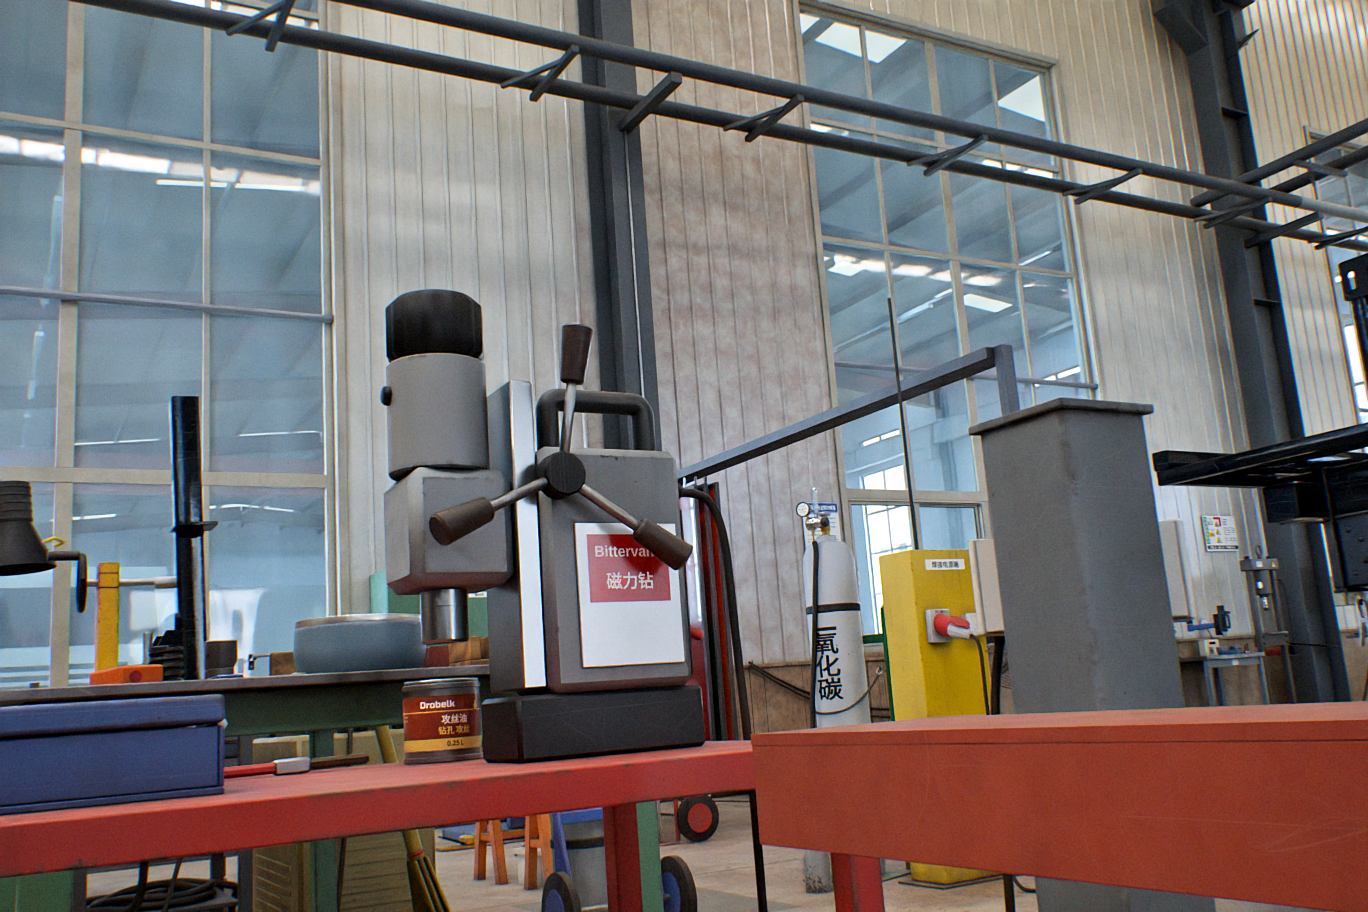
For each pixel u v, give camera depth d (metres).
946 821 0.552
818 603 5.051
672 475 1.136
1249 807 0.421
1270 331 14.465
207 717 0.877
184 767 0.867
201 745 0.875
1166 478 5.100
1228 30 15.160
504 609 1.077
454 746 1.179
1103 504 0.990
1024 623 1.017
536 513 1.072
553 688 1.044
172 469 2.846
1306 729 0.404
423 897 2.855
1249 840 0.420
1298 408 14.177
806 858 4.633
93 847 0.727
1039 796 0.504
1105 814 0.474
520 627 1.045
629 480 1.113
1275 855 0.412
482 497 1.003
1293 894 0.406
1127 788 0.466
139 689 1.270
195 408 2.871
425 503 1.019
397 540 1.044
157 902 3.252
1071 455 0.985
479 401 1.073
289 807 0.784
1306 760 0.403
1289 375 14.289
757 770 0.687
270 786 0.937
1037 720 0.583
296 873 3.313
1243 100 14.943
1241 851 0.423
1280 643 13.048
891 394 5.545
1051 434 0.998
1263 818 0.416
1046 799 0.501
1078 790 0.486
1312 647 13.642
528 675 1.038
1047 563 0.997
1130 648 0.972
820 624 5.034
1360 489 5.119
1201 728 0.438
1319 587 13.879
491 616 1.104
